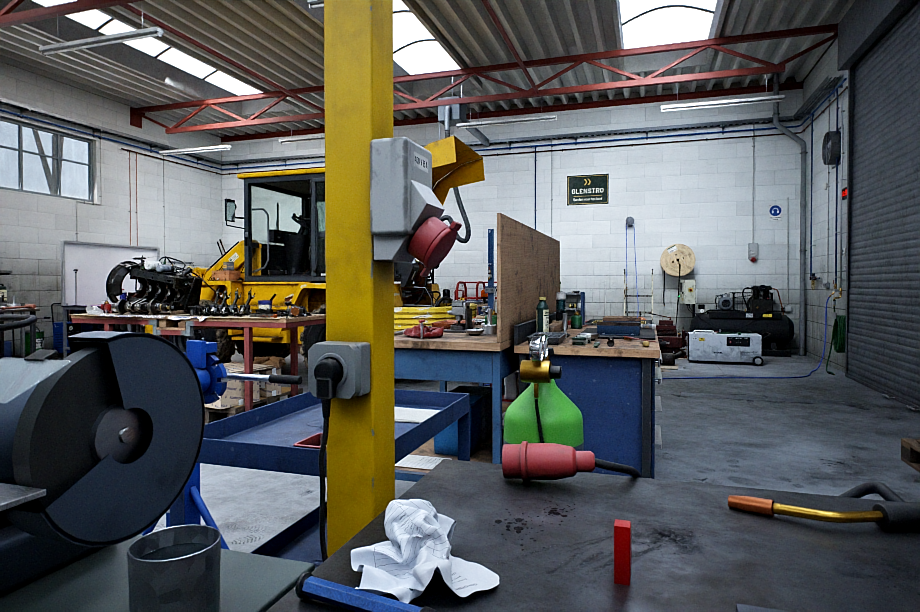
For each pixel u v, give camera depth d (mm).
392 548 635
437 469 986
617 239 10728
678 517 782
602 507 817
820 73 8793
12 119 9032
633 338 3167
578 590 596
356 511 880
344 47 873
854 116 7247
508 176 11333
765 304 9494
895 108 6030
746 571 635
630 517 782
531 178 11196
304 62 9003
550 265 4235
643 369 2813
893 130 6061
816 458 3911
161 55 9520
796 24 7597
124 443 647
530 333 3311
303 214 8322
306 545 1548
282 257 7781
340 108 877
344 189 877
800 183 9806
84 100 10124
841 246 7653
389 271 922
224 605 624
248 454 1117
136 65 9152
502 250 2837
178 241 12162
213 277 7099
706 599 578
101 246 9607
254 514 2976
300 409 1608
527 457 902
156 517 678
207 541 620
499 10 7192
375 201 845
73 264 9133
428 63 10154
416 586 601
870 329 6590
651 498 851
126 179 10945
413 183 844
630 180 10640
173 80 9866
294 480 3491
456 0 7155
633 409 2871
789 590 595
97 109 10364
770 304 9472
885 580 615
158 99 10837
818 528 746
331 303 887
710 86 9977
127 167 10965
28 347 8869
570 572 633
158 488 680
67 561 712
